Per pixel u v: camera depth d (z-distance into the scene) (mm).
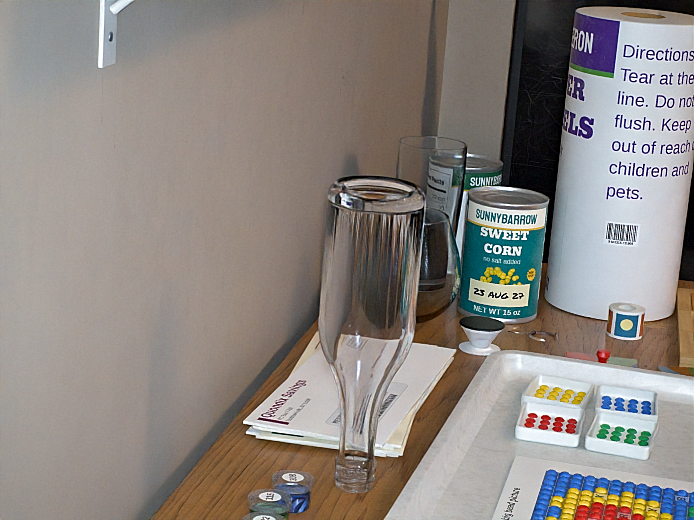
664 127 1515
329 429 1200
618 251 1542
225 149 1225
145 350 1093
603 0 2000
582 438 1245
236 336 1327
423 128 2155
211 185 1200
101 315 998
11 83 822
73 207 928
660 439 1255
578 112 1540
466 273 1536
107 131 968
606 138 1522
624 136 1515
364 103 1735
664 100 1507
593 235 1546
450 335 1482
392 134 1928
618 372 1356
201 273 1203
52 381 930
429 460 1132
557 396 1327
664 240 1550
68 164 912
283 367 1364
